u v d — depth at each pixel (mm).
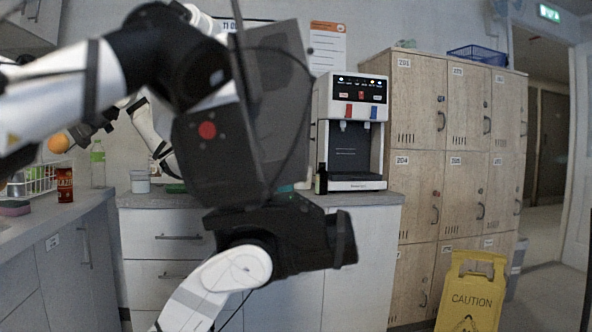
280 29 516
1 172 273
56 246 796
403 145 1401
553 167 4704
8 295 541
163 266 1090
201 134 523
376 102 1259
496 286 1091
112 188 1219
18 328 554
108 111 800
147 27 363
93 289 1037
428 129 1421
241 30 483
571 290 1779
